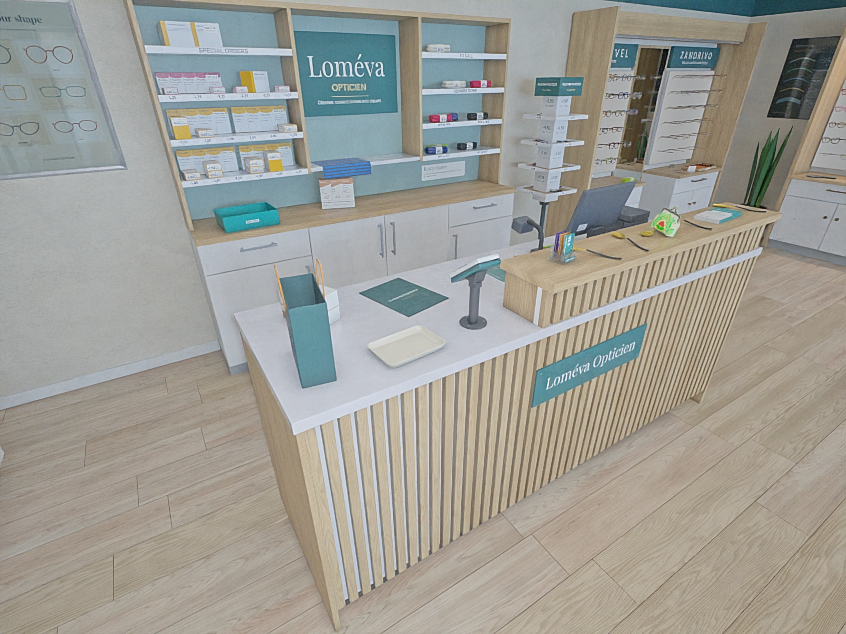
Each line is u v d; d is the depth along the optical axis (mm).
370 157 2935
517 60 3334
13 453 2183
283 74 2509
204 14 2235
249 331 1383
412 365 1210
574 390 1657
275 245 2450
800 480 1992
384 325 1409
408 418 1222
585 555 1688
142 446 2219
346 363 1222
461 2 2926
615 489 1958
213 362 2876
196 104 2371
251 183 2679
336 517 1234
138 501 1927
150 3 2041
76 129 2166
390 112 2928
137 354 2750
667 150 4567
